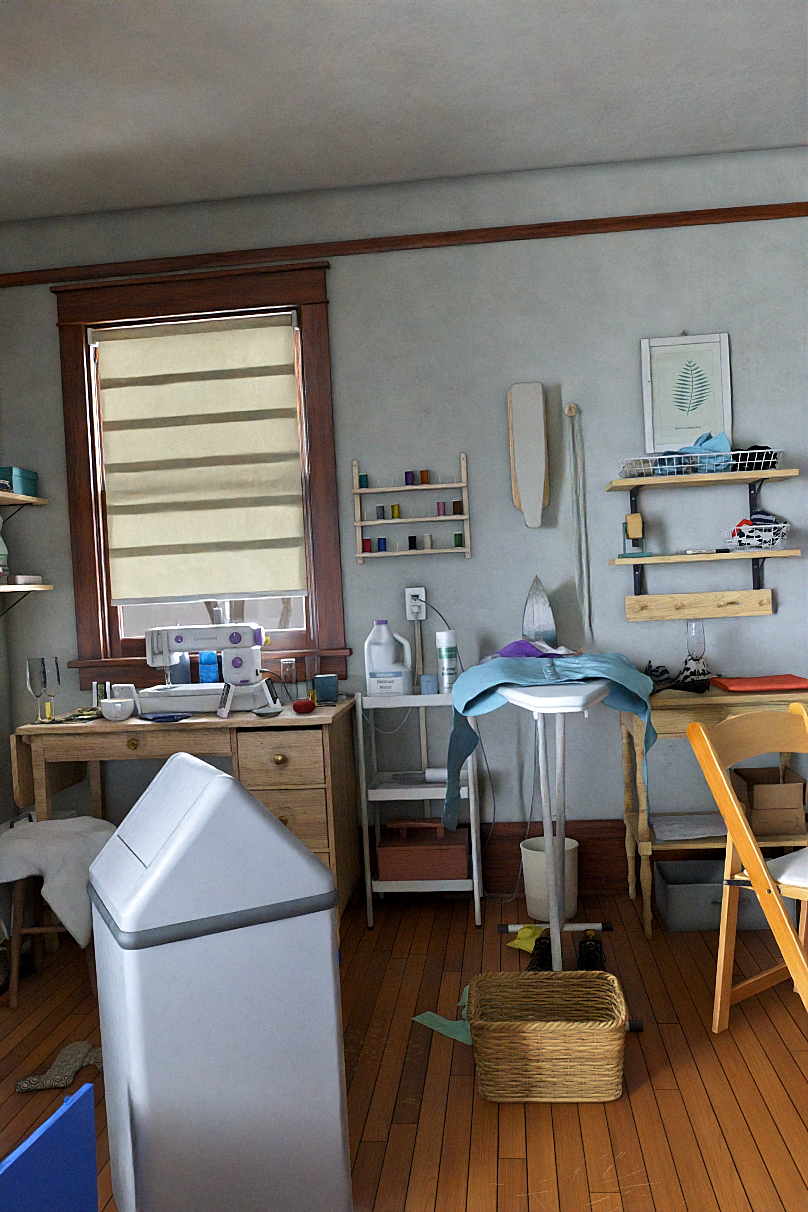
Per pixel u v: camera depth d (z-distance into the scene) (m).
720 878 3.293
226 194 3.466
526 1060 2.083
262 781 3.040
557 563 3.436
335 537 3.497
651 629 3.410
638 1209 1.717
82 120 2.862
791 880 2.186
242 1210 1.594
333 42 2.523
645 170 3.356
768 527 3.230
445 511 3.471
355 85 2.751
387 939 3.121
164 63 2.577
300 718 2.992
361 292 3.475
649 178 3.356
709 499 3.374
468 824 3.495
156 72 2.620
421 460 3.474
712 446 3.194
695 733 2.331
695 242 3.347
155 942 1.523
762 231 3.323
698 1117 2.000
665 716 2.970
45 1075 2.268
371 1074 2.256
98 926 1.738
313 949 1.651
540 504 3.308
